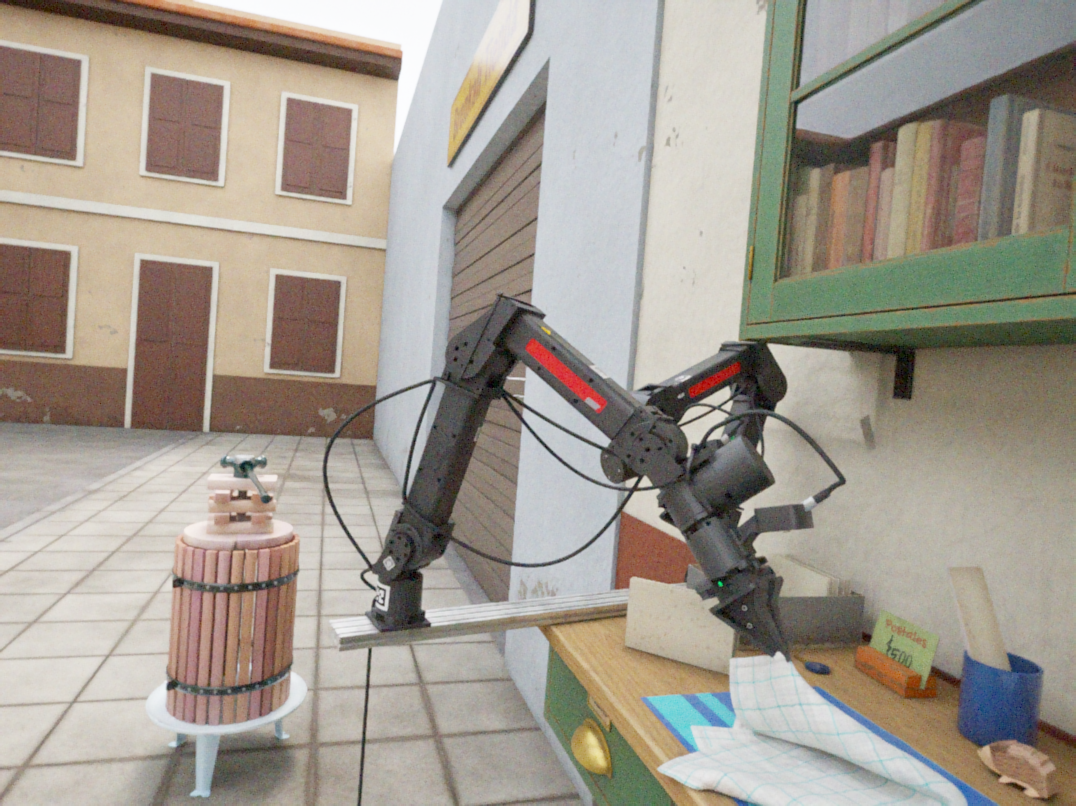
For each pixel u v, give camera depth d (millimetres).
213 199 10982
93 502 5453
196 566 1936
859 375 1115
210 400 11078
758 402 1224
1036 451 830
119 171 10591
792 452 1262
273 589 2012
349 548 4666
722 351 1210
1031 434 837
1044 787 646
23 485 5892
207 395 11061
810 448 1216
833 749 648
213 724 1946
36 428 9853
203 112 10794
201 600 1940
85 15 10223
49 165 10327
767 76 1053
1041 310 622
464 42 5092
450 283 5709
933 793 605
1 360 10268
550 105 2834
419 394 6274
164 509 5400
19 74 10084
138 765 2046
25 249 10231
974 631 786
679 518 746
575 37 2575
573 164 2502
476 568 4172
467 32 4989
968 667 766
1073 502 785
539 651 2516
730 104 1543
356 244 11578
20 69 10084
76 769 2004
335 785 2023
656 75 1911
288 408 11449
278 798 1943
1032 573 825
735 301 1473
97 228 10548
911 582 992
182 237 10885
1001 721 734
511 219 3892
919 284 754
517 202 3808
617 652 934
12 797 1860
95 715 2306
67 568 3797
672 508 754
